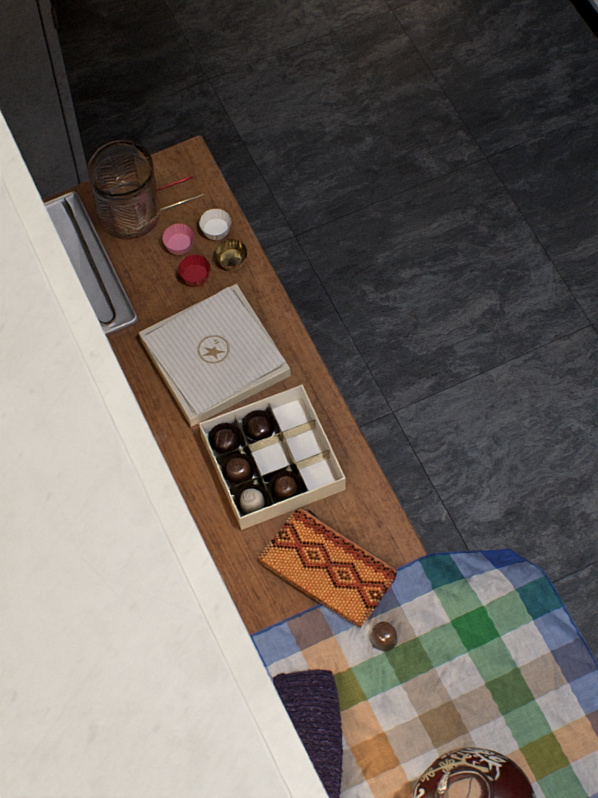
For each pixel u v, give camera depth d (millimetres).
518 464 3022
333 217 3259
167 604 740
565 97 3375
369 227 3247
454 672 1902
